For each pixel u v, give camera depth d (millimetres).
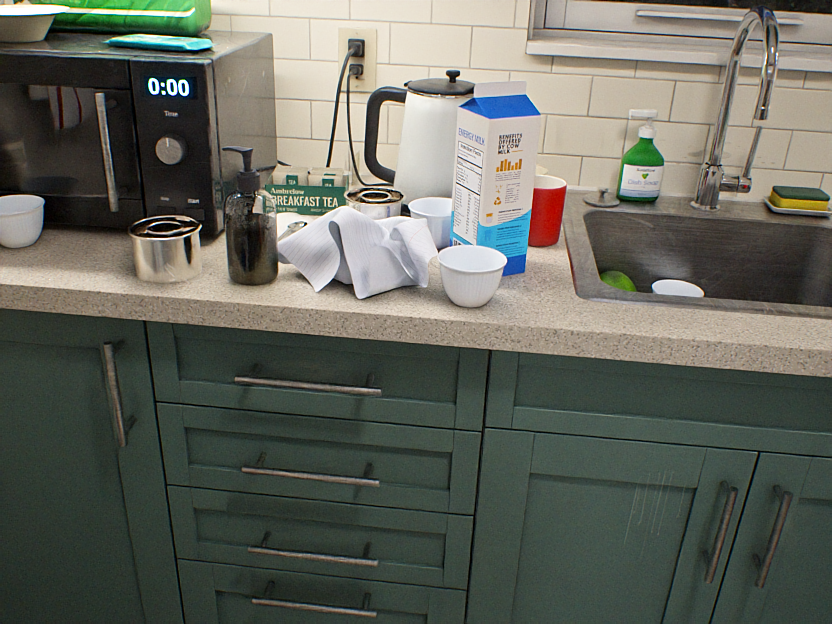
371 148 1333
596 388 1060
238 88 1220
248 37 1313
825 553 1138
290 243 1076
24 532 1300
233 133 1215
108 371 1075
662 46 1411
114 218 1191
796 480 1080
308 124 1520
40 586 1353
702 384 1040
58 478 1238
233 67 1188
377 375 1089
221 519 1237
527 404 1083
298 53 1463
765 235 1390
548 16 1474
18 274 1064
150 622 1349
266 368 1105
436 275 1111
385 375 1088
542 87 1441
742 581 1167
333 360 1087
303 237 1073
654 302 1046
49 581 1344
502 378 1061
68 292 1031
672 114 1436
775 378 1016
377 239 1080
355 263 1031
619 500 1137
